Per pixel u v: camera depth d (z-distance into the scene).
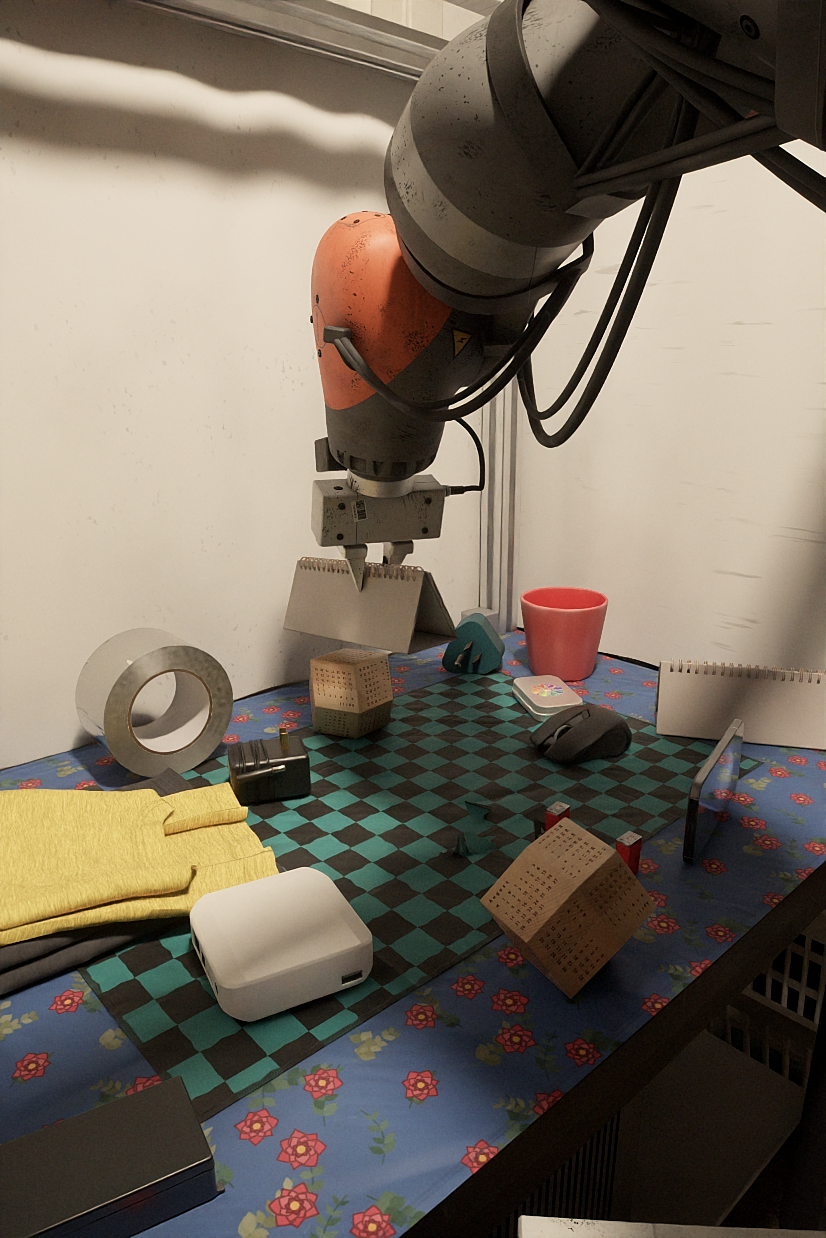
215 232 0.850
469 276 0.521
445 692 0.994
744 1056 1.050
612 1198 0.788
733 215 0.888
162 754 0.780
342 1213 0.378
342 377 0.671
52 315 0.760
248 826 0.693
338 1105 0.436
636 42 0.289
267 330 0.910
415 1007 0.505
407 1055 0.469
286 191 0.887
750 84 0.255
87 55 0.733
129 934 0.552
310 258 0.927
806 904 0.643
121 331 0.807
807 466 0.883
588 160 0.413
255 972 0.485
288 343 0.926
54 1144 0.383
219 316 0.872
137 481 0.850
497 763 0.816
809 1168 0.964
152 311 0.823
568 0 0.428
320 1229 0.370
